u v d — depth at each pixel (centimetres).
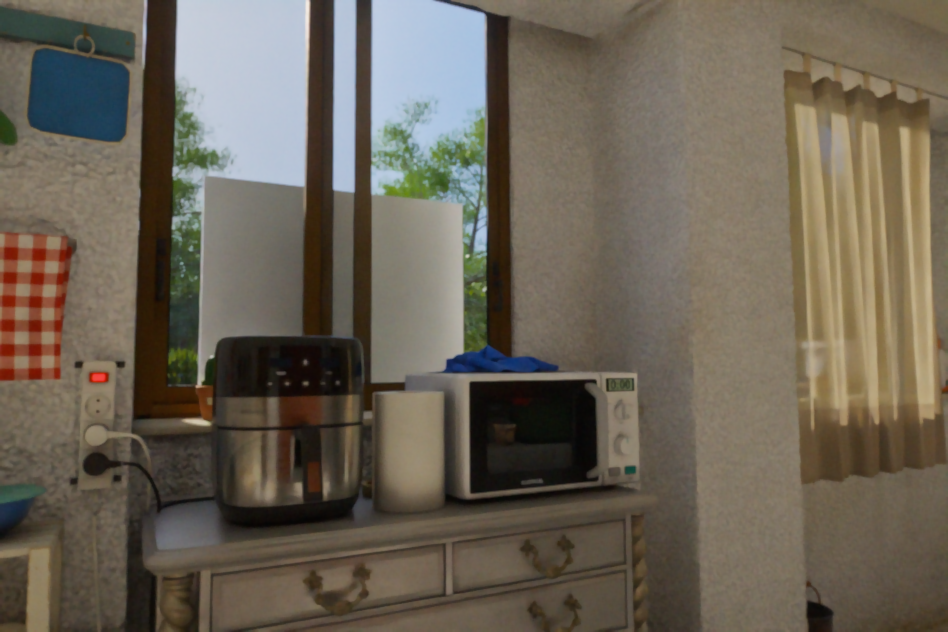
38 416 118.0
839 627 243.6
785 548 200.5
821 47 235.4
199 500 139.7
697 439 187.6
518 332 214.6
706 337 191.6
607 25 219.0
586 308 227.4
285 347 116.9
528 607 129.5
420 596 119.9
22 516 104.1
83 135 119.3
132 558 143.4
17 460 116.1
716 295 194.9
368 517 123.3
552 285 221.8
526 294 217.0
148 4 173.5
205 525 117.8
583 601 135.3
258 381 115.2
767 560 196.8
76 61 119.9
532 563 130.6
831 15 228.8
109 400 119.4
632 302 212.8
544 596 131.2
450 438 137.2
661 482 199.0
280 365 116.0
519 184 218.7
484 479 133.2
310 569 111.3
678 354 194.5
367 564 115.8
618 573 140.0
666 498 196.8
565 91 229.9
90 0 126.3
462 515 124.5
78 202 123.1
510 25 222.4
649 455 203.8
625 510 139.1
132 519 143.9
